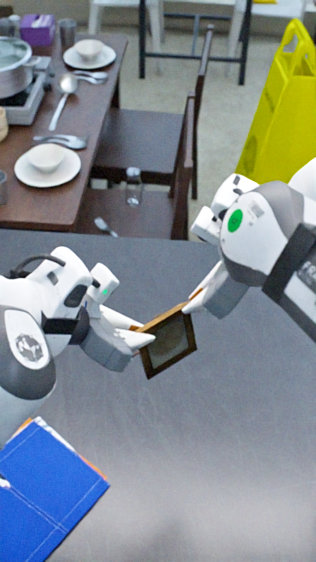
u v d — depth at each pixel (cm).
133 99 370.4
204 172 323.7
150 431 122.8
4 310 64.5
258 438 122.7
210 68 401.2
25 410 62.7
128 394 128.6
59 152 197.5
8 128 214.0
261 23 433.1
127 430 122.7
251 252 56.3
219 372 133.5
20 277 77.2
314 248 51.6
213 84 386.9
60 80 230.6
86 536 106.8
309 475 117.3
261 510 112.0
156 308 145.1
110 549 105.4
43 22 255.5
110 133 266.2
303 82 238.9
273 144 256.4
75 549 104.9
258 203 57.3
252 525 109.8
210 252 158.7
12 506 108.9
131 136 265.2
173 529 108.7
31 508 109.0
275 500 113.5
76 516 108.5
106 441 120.7
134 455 118.9
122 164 251.3
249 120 360.0
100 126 216.7
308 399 129.6
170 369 133.5
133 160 253.5
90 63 247.1
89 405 126.2
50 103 226.1
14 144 207.5
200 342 138.9
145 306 145.4
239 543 107.3
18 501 109.7
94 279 76.9
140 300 146.6
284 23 432.0
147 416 125.2
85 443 120.1
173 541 107.1
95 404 126.5
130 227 225.7
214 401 128.4
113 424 123.4
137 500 112.3
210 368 134.1
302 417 126.4
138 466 117.3
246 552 106.1
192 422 124.7
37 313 70.9
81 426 122.7
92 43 250.3
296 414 126.9
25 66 206.7
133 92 376.1
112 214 230.1
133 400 127.6
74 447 119.3
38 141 209.1
